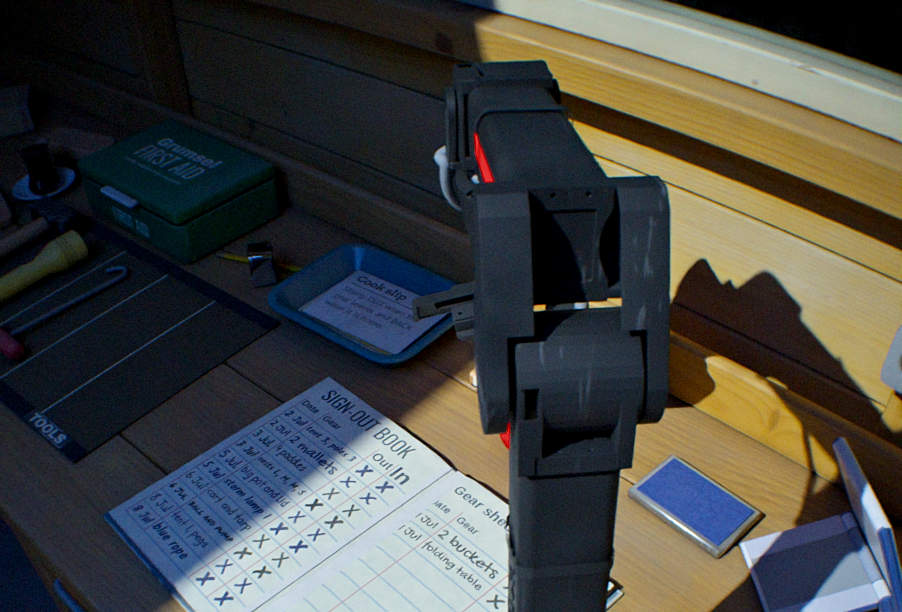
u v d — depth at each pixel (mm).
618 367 397
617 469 427
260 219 1197
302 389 976
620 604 772
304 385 980
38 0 1597
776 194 816
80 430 944
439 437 917
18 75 1630
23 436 947
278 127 1315
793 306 878
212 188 1124
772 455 883
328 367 999
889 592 715
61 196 1307
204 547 818
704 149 843
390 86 1098
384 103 1124
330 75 1163
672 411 930
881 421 800
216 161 1174
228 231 1166
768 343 928
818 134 683
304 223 1208
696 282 950
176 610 786
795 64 695
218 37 1281
